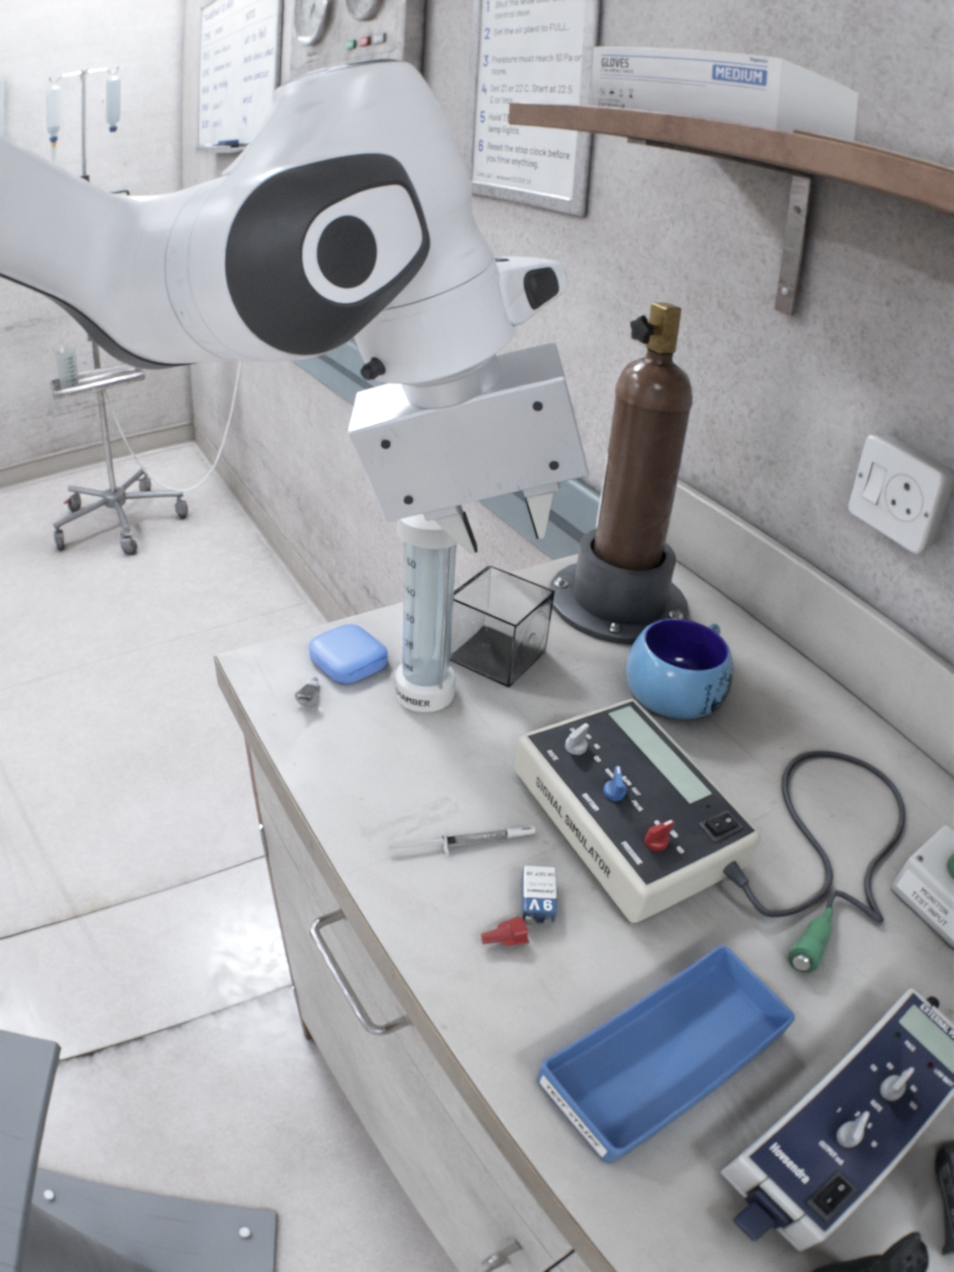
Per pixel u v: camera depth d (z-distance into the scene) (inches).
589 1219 15.40
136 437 131.71
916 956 21.37
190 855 66.74
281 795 27.95
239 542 109.89
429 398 17.41
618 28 31.70
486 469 18.69
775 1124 15.99
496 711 30.82
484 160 44.88
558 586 37.44
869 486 28.09
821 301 28.79
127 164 103.98
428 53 46.05
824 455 31.35
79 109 94.21
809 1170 14.64
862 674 31.56
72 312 14.45
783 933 22.58
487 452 18.37
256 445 104.17
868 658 31.08
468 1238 30.06
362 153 12.39
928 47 18.97
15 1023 50.69
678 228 34.21
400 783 27.60
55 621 93.28
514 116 25.45
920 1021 17.79
